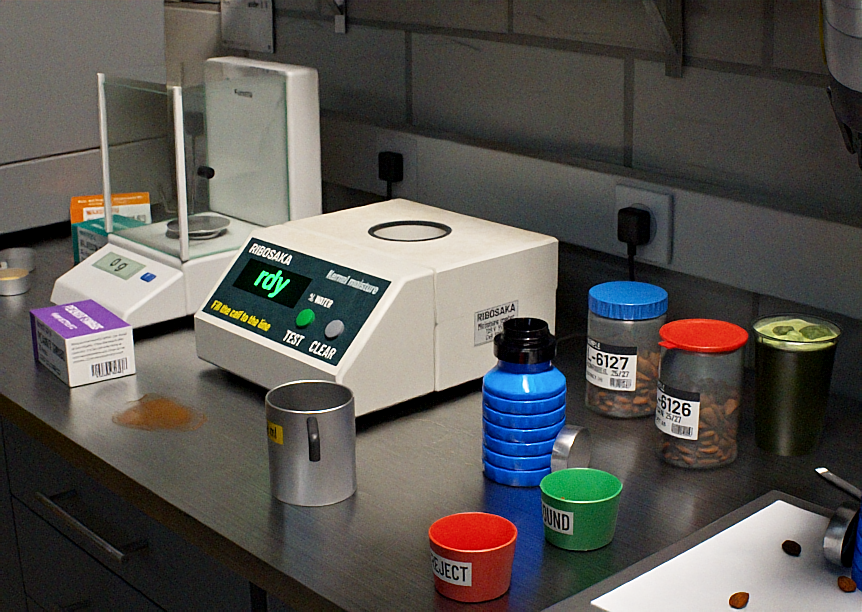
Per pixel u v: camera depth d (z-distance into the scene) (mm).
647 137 1670
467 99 1899
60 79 2208
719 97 1574
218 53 2341
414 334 1487
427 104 1963
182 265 1776
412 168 1929
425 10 1925
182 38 2420
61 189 2253
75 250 2084
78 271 1875
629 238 1609
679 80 1614
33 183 2215
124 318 1734
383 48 2011
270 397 1298
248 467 1362
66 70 2212
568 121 1765
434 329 1507
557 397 1297
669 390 1332
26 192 2210
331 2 2041
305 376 1475
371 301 1466
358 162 2020
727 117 1571
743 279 1534
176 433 1445
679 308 1684
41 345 1641
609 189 1663
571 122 1761
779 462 1347
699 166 1617
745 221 1516
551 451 1309
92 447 1408
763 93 1525
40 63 2177
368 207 1760
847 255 1419
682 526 1221
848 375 1507
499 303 1564
